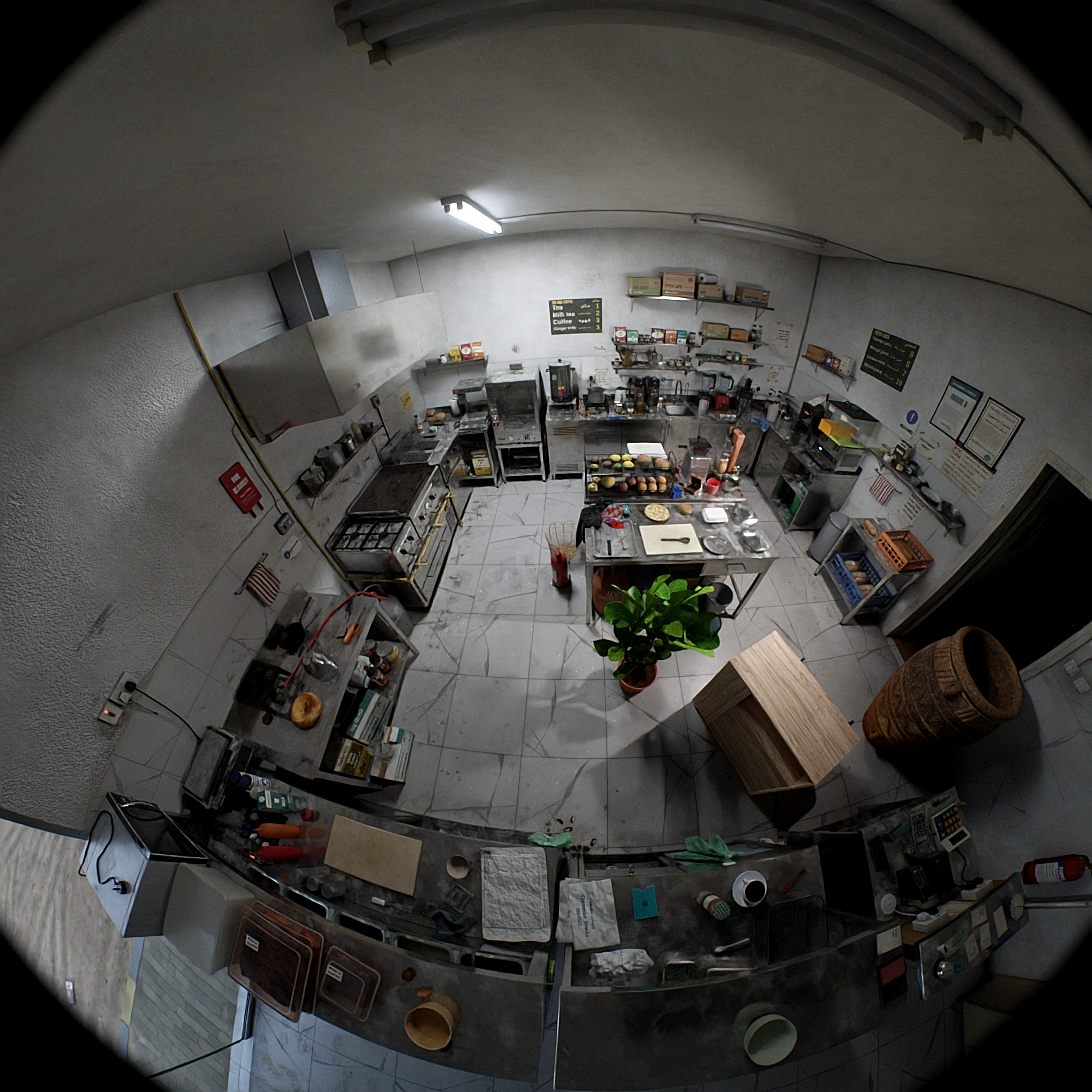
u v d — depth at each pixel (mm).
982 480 1150
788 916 601
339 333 1350
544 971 511
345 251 1710
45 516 436
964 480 1305
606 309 3154
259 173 404
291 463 1938
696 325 3157
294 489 1982
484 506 3977
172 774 812
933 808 661
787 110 313
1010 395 825
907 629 1973
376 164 623
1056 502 755
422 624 2789
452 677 2404
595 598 2619
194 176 268
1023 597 1795
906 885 467
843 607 2417
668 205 1515
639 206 1604
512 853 961
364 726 1804
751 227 1648
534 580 3071
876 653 2018
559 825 1590
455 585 3099
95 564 658
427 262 2797
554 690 2281
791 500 3409
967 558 1296
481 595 2989
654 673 2088
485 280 2971
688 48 205
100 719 555
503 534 3576
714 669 2245
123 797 503
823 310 2513
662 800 1632
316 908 675
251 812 966
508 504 3962
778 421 3378
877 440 2179
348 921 663
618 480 2625
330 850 907
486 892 841
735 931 619
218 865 569
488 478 4436
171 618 1028
